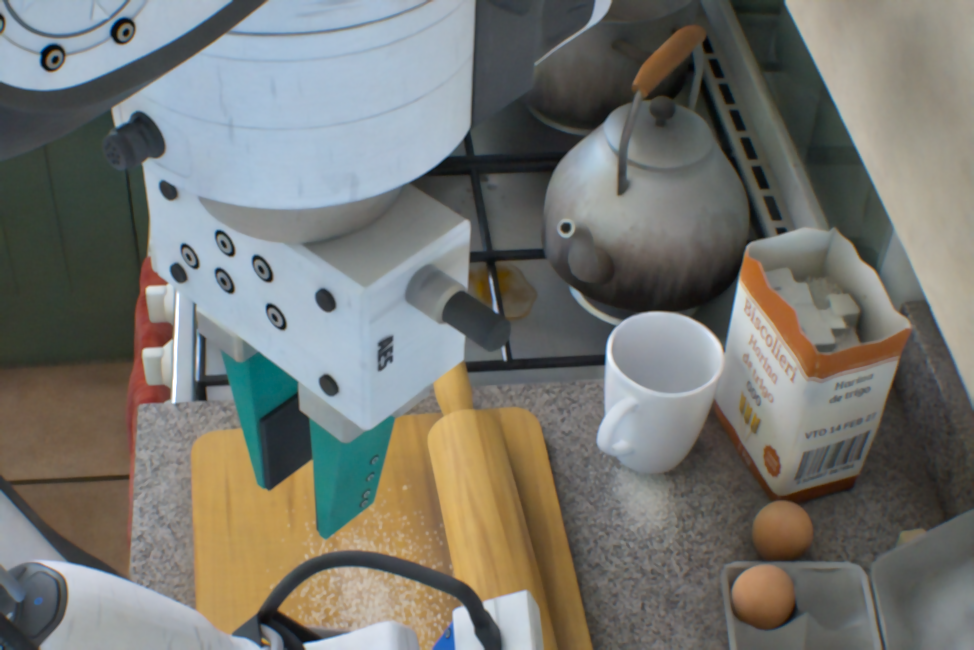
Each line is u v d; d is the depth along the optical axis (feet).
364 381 1.213
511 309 4.230
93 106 0.775
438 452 3.442
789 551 3.354
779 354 3.346
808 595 3.343
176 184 1.092
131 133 1.056
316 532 3.446
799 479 3.488
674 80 4.632
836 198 4.381
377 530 3.451
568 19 1.215
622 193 3.878
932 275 1.184
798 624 3.194
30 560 2.368
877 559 3.308
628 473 3.650
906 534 3.436
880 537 3.513
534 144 4.758
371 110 1.032
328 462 1.388
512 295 4.269
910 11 1.187
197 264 1.314
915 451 3.703
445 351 1.280
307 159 1.046
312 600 3.313
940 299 1.170
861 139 1.323
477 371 3.944
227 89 1.007
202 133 1.042
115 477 7.464
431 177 4.636
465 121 1.126
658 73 3.683
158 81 1.030
